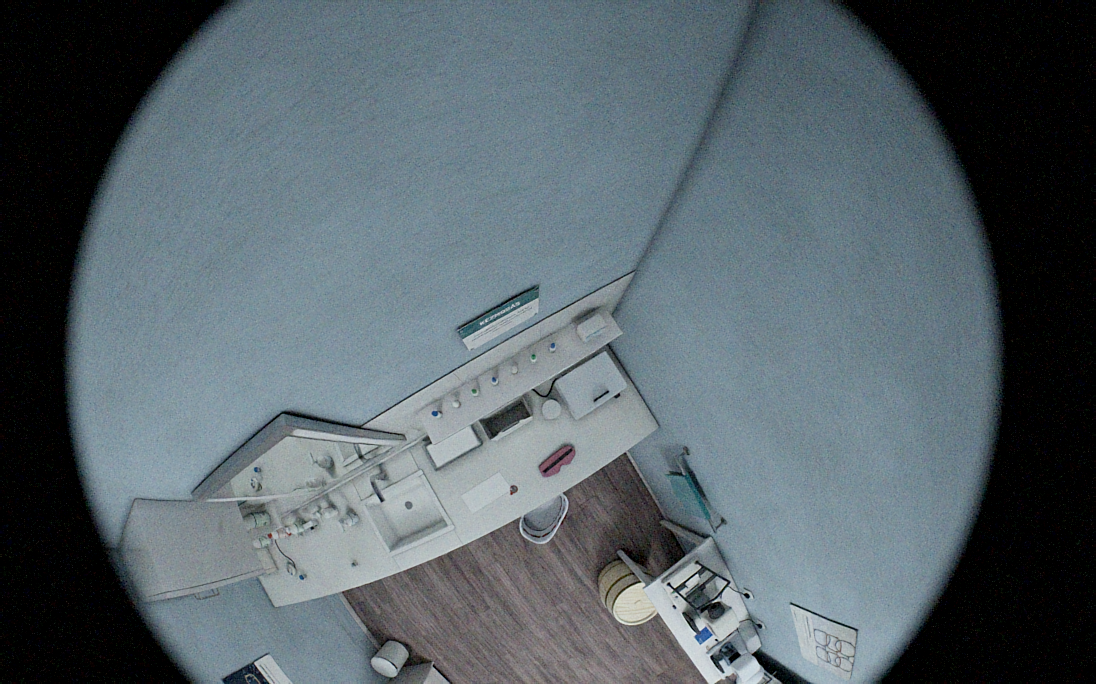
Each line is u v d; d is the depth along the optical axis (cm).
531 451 142.8
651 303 102.1
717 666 95.8
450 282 51.8
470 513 134.1
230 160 12.0
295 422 52.8
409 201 31.6
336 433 69.3
